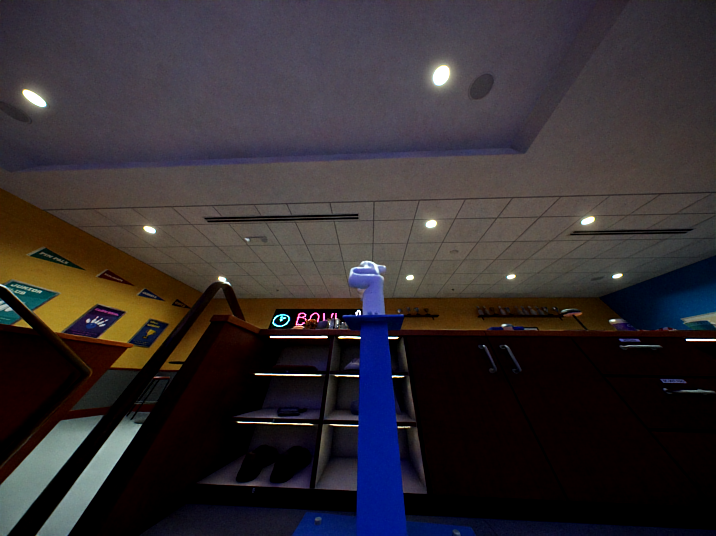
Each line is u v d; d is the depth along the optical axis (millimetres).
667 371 793
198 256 3782
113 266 3530
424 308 5220
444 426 691
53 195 2542
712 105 1621
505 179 2241
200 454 646
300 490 603
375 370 579
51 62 1654
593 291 4916
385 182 2299
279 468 654
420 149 2228
